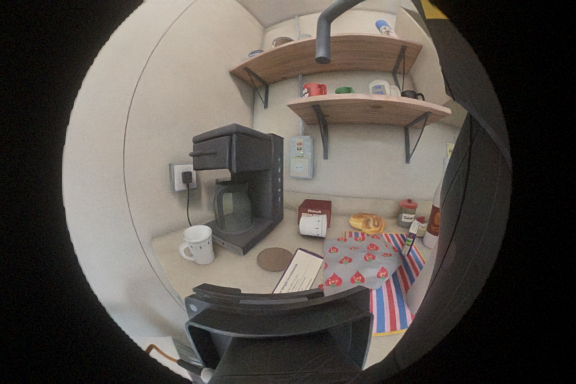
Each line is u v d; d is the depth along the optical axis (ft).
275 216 1.450
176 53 0.687
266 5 1.155
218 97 1.569
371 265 0.632
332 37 0.887
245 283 0.642
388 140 1.468
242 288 0.593
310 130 1.971
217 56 1.285
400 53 0.696
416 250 0.667
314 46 1.110
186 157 1.274
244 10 1.173
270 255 0.922
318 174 1.993
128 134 0.535
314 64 1.518
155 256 0.755
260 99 2.312
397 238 0.962
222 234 1.028
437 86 0.517
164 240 0.844
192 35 0.712
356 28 1.184
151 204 0.845
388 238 1.013
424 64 0.545
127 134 0.523
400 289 0.385
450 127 0.813
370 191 1.666
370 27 1.027
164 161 1.001
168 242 0.841
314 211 1.498
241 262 0.854
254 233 1.111
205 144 0.913
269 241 1.203
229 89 1.724
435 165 1.100
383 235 1.093
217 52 1.249
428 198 1.195
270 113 2.245
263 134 1.135
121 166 0.503
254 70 1.670
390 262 0.582
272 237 1.282
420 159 1.242
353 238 1.072
